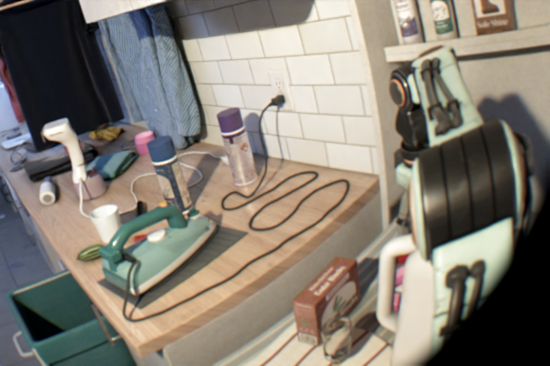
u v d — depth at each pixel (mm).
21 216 2653
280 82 1086
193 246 828
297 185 964
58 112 1970
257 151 1259
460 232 125
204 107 1486
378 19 701
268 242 774
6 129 2948
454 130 183
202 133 1544
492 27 479
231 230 879
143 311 681
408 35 650
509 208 109
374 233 790
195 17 1392
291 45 1026
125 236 785
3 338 1785
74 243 1063
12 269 2612
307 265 711
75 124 1985
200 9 1354
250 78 1212
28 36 1970
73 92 2000
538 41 384
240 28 1198
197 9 1369
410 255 309
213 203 1053
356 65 843
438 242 132
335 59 899
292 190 942
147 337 595
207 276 735
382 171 676
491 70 520
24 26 1971
